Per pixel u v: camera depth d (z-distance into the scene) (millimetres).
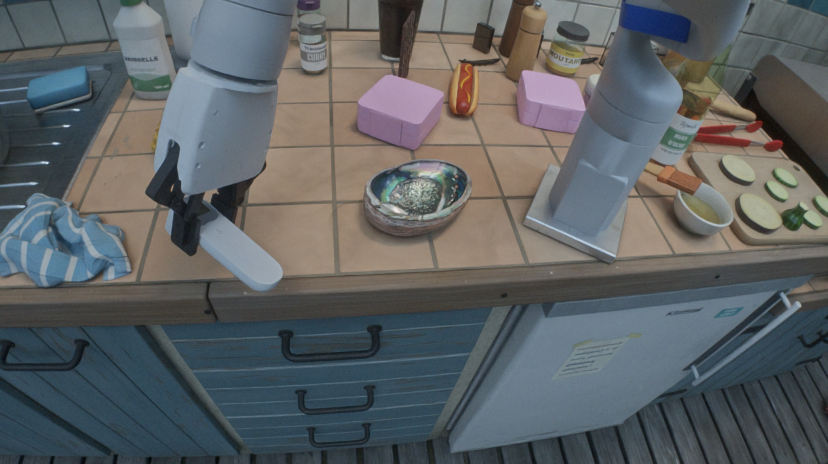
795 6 899
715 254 576
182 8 668
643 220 604
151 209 538
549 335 661
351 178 601
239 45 309
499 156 660
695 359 896
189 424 885
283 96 712
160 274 478
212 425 901
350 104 711
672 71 790
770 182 666
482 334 749
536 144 690
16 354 593
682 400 1386
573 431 1222
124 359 635
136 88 667
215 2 297
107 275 468
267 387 766
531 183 628
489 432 1067
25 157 584
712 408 1363
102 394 732
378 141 656
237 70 319
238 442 1081
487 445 1180
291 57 796
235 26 302
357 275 506
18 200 530
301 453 1196
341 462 1193
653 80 407
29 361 613
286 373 727
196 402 804
